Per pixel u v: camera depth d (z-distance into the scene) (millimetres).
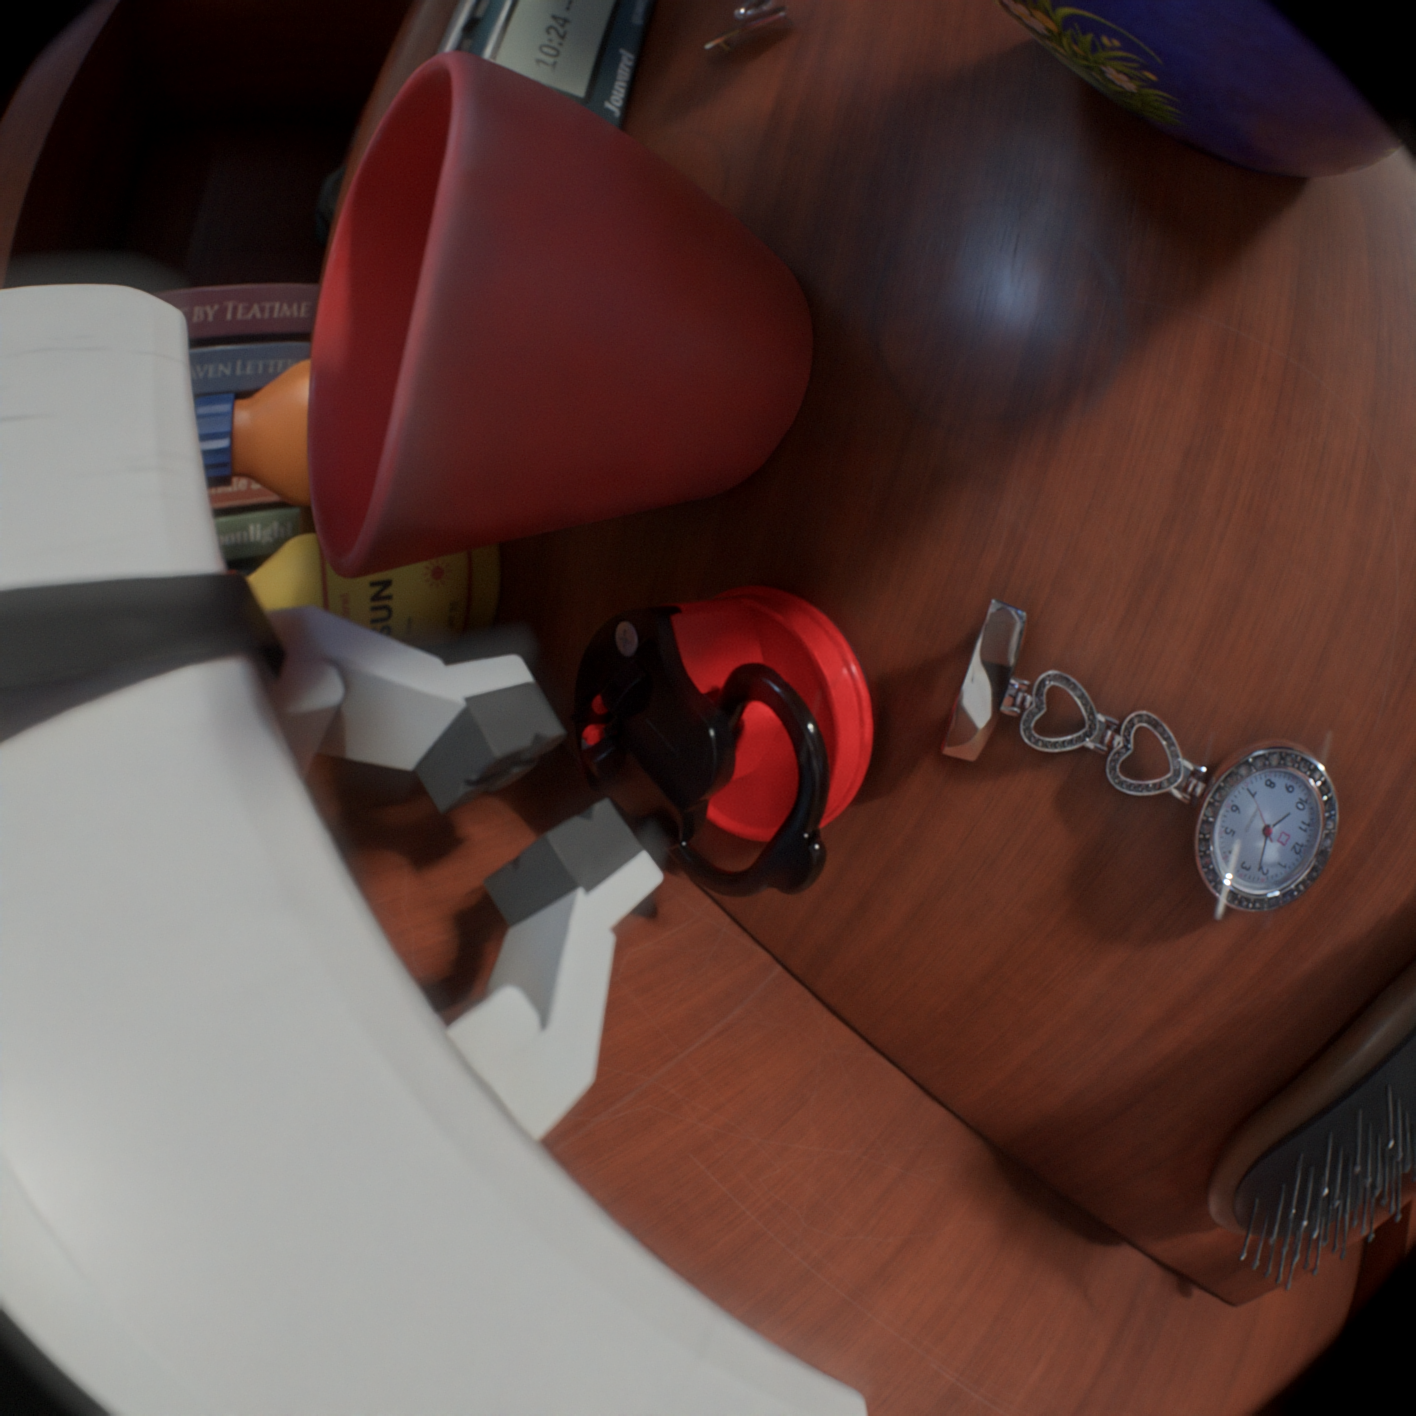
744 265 85
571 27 93
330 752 70
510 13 79
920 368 98
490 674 77
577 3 86
